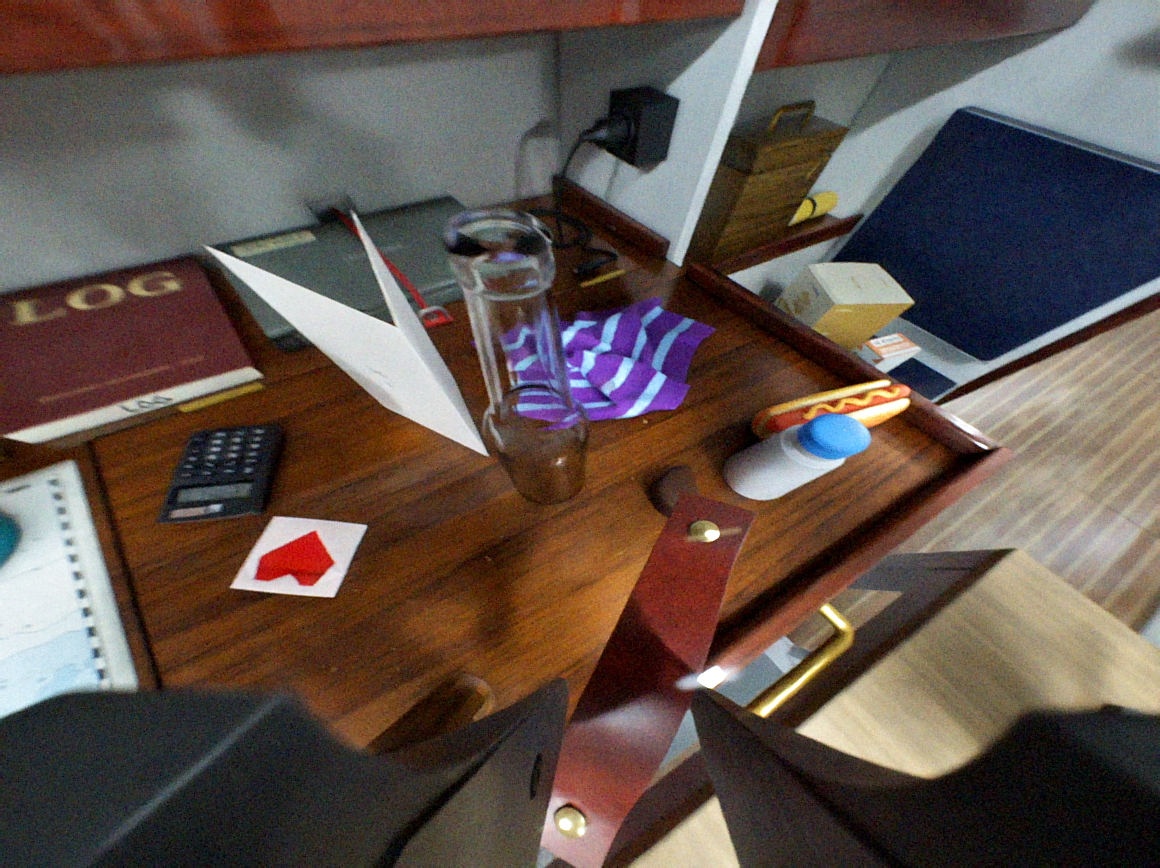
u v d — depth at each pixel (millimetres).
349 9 178
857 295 679
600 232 496
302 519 276
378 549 268
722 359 384
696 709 97
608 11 227
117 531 269
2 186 301
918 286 787
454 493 293
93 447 302
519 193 523
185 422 314
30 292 355
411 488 293
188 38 163
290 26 174
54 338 327
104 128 301
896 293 687
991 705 237
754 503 302
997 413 1378
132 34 156
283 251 393
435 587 256
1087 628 265
